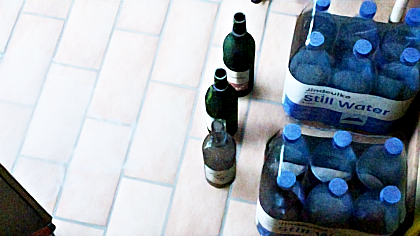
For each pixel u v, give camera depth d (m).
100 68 1.598
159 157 1.496
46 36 1.640
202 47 1.609
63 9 1.671
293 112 1.463
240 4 1.656
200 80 1.574
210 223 1.428
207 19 1.642
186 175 1.476
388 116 1.373
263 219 1.267
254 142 1.501
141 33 1.634
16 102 1.569
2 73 1.602
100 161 1.497
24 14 1.670
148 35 1.631
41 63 1.609
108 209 1.450
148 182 1.473
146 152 1.502
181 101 1.551
